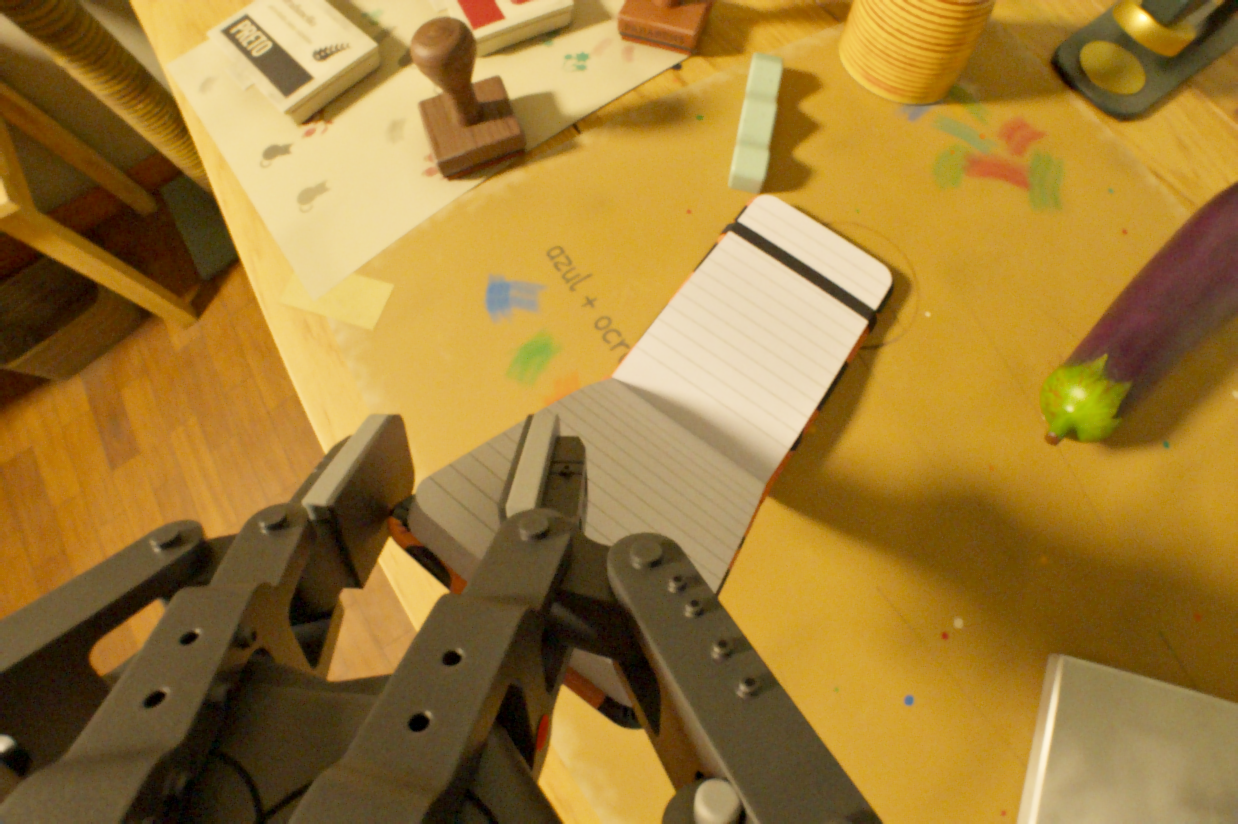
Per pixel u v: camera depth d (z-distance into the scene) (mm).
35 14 667
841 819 52
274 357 1024
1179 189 262
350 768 51
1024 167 261
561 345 231
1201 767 181
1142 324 195
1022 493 217
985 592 207
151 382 1008
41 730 68
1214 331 203
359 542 109
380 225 245
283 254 242
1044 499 217
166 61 276
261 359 1023
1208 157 268
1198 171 265
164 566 81
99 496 947
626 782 189
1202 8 291
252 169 254
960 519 215
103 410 992
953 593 207
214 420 990
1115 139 269
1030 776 186
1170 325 194
